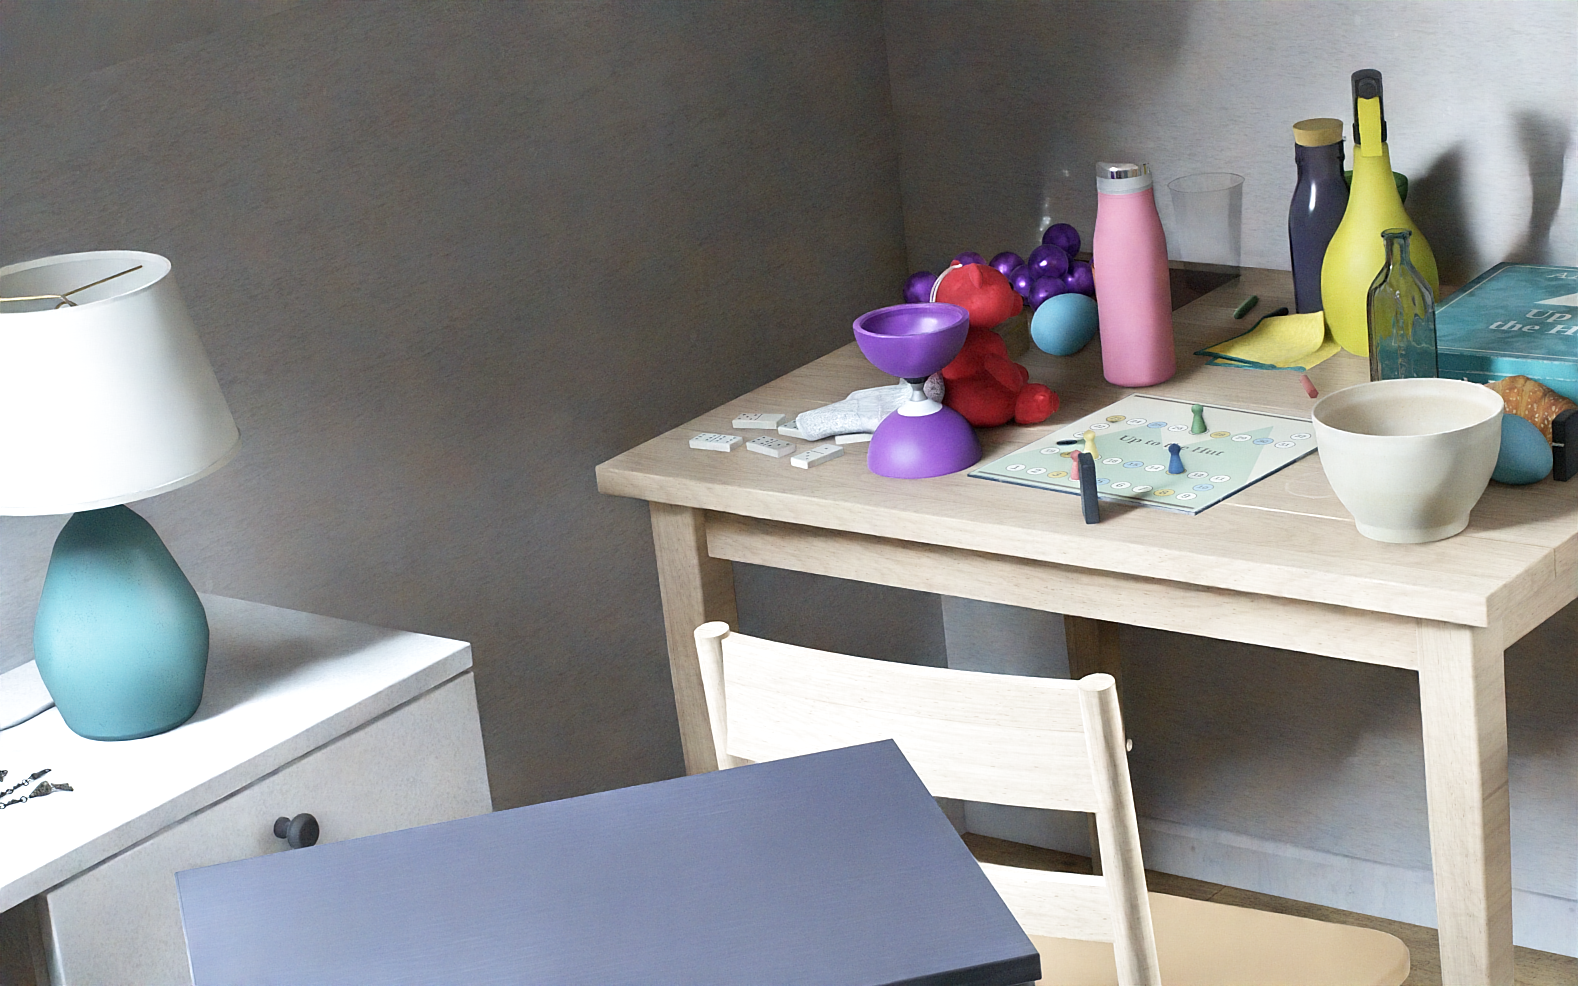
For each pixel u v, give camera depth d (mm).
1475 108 3909
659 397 4104
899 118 4371
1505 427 3354
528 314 3923
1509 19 3853
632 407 4070
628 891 2220
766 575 4288
